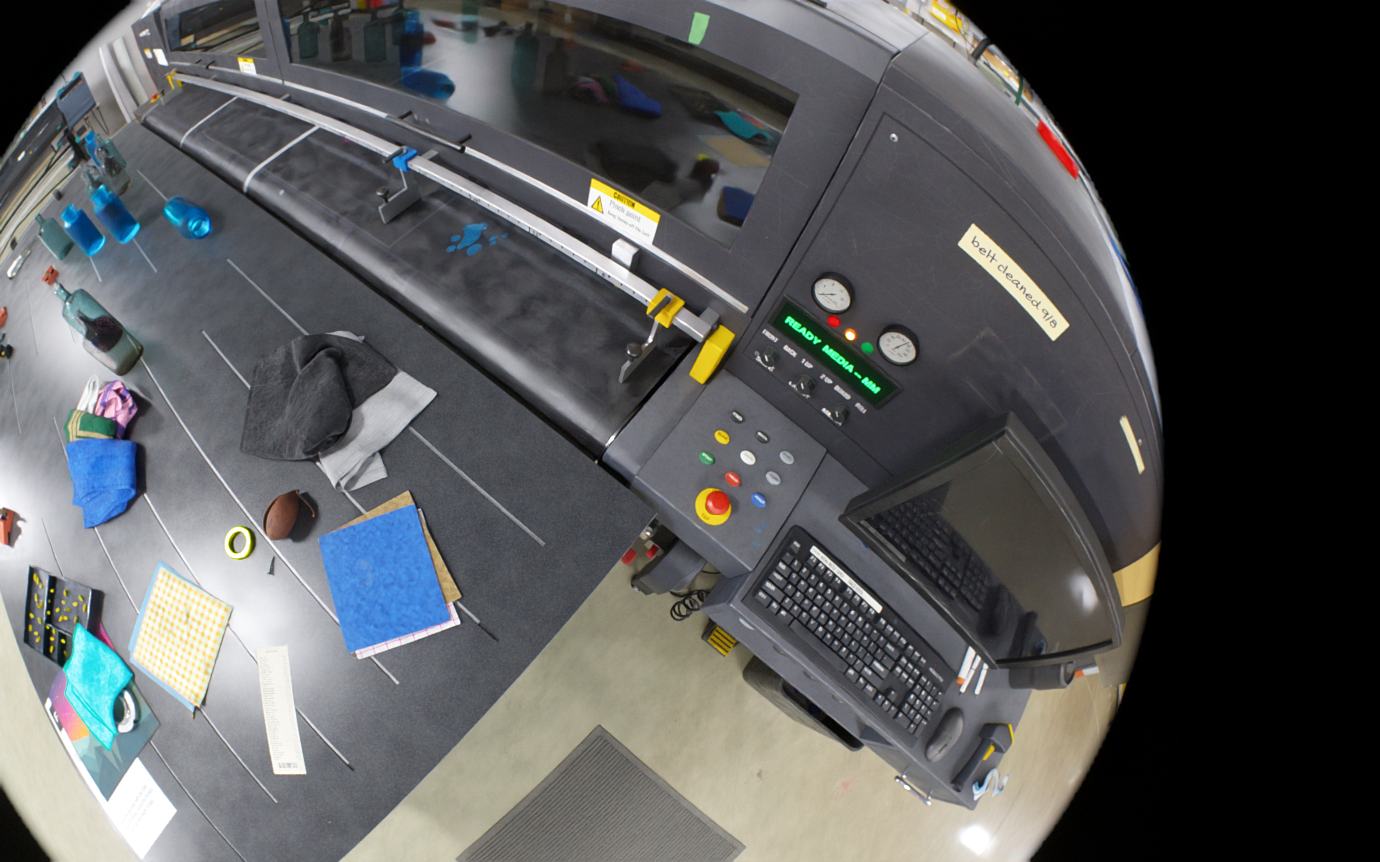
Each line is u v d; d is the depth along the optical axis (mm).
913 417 582
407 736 659
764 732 1450
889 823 1283
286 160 1091
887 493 558
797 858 1279
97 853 1136
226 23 1782
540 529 760
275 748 645
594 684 1524
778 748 1428
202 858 563
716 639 1512
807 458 776
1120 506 303
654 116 1116
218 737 646
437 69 1229
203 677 675
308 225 1017
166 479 794
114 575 731
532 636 708
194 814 593
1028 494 359
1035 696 1366
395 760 647
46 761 1277
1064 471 394
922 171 334
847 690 646
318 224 1004
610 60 1236
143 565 739
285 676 684
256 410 831
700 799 1384
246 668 687
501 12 1409
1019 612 462
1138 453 236
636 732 1469
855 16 312
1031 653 474
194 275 962
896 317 495
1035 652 464
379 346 873
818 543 735
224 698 668
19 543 745
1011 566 437
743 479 766
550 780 1418
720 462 775
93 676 646
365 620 704
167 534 761
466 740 1466
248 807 608
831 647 660
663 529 1233
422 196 1006
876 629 666
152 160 1191
